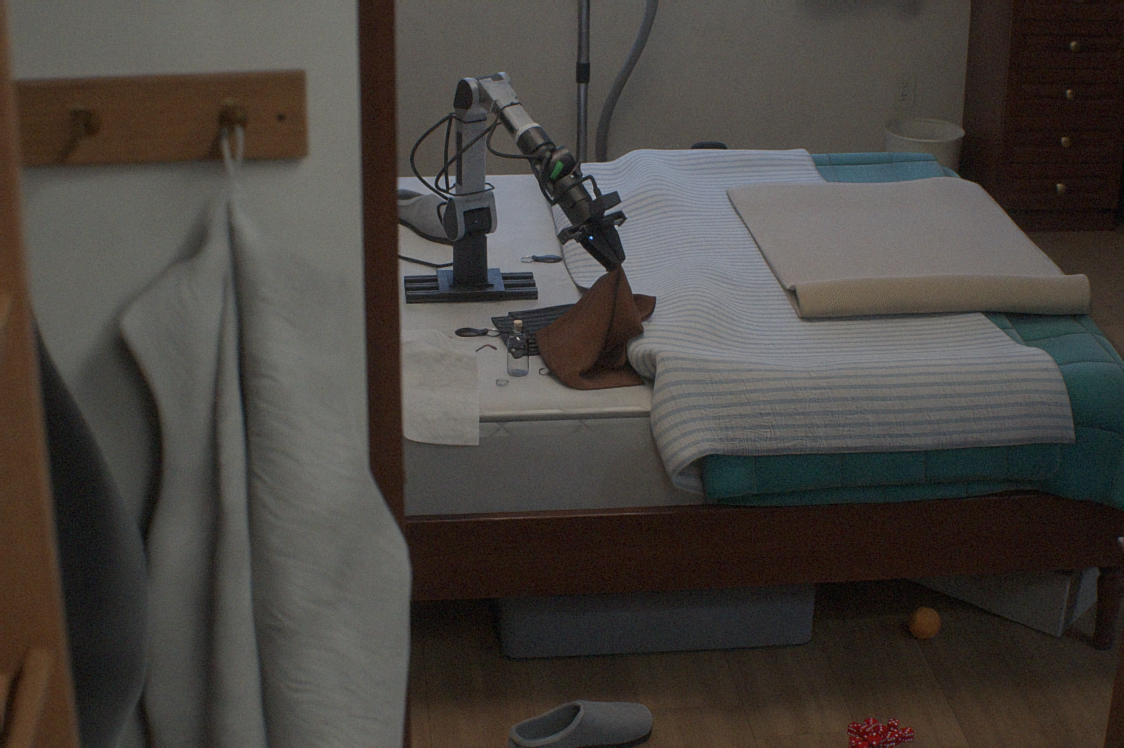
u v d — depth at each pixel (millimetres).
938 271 4054
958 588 3977
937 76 6287
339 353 1588
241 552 1595
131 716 1768
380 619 1628
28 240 1587
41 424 999
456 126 3908
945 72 6284
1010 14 5826
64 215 1583
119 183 1577
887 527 3630
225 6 1532
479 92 3805
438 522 3529
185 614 1652
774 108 6273
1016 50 5857
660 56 6170
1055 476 3618
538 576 3592
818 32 6191
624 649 3788
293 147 1564
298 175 1591
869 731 3534
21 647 1034
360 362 1659
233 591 1600
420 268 4178
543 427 3527
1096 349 3740
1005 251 4172
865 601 4003
